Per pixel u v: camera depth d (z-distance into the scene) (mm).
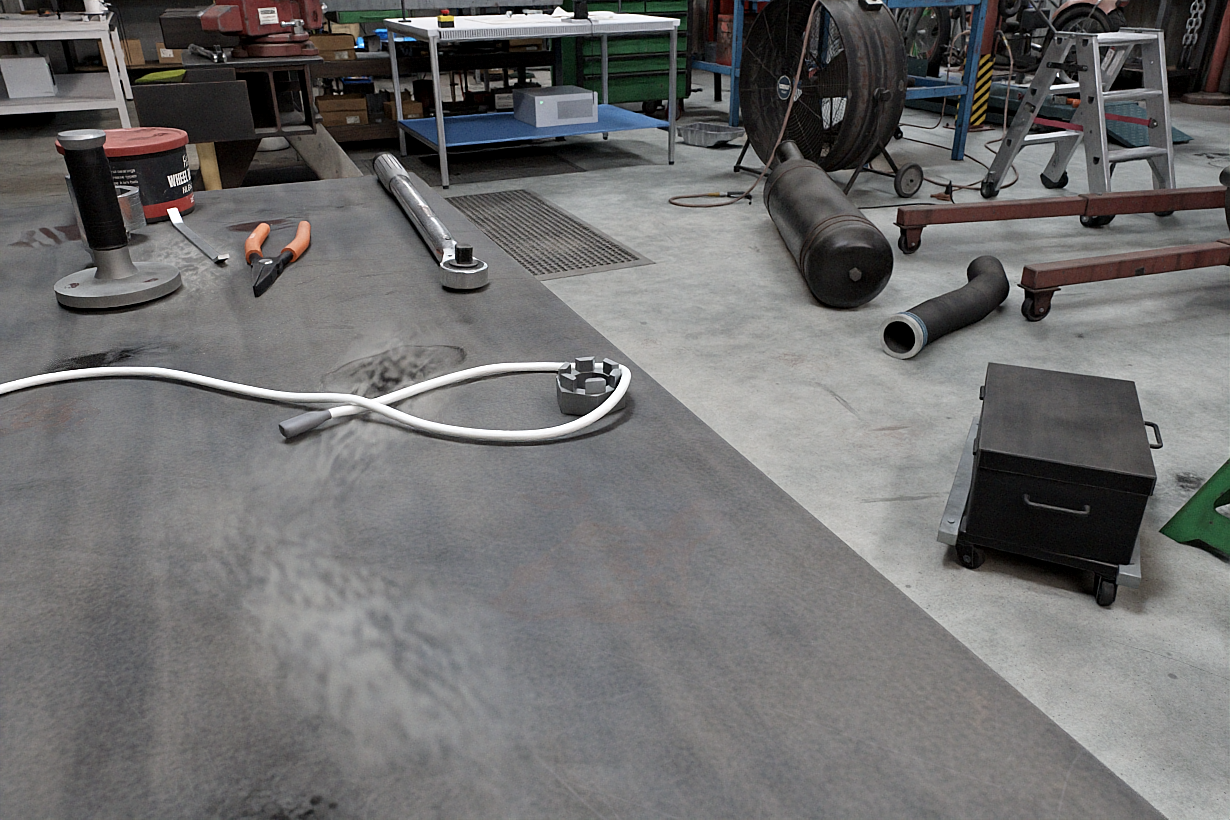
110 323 680
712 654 351
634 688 335
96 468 486
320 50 5393
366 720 323
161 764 307
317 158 2557
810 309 3162
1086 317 3061
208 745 314
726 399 2528
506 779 299
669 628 365
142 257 830
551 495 456
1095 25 8304
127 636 365
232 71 2134
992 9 5948
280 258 787
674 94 5214
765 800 290
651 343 2900
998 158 4485
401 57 5591
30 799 295
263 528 432
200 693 336
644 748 310
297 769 304
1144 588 1762
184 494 461
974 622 1676
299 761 307
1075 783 296
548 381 579
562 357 613
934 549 1882
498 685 337
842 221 3079
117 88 6383
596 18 5159
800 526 429
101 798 295
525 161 5481
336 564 406
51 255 838
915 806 288
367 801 292
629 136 6248
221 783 299
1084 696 1509
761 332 2975
